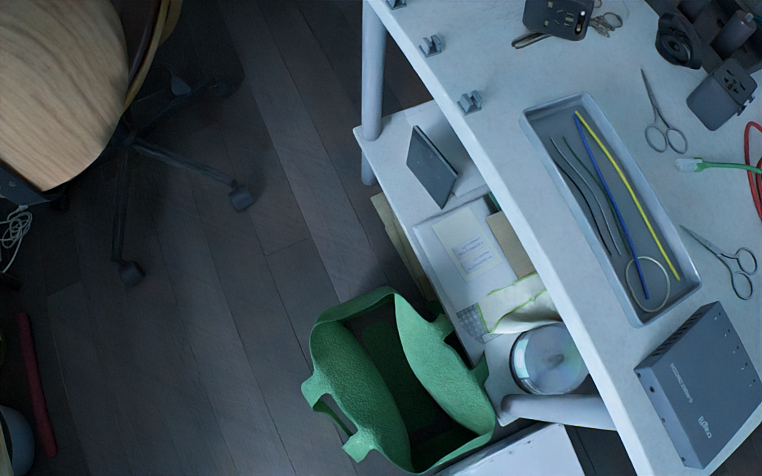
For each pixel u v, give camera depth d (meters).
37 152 0.506
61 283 0.999
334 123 1.186
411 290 1.027
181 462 0.864
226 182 1.005
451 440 0.823
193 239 1.056
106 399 0.903
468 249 0.817
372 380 0.734
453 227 0.833
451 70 0.388
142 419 0.893
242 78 1.240
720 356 0.272
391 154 0.903
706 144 0.374
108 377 0.922
